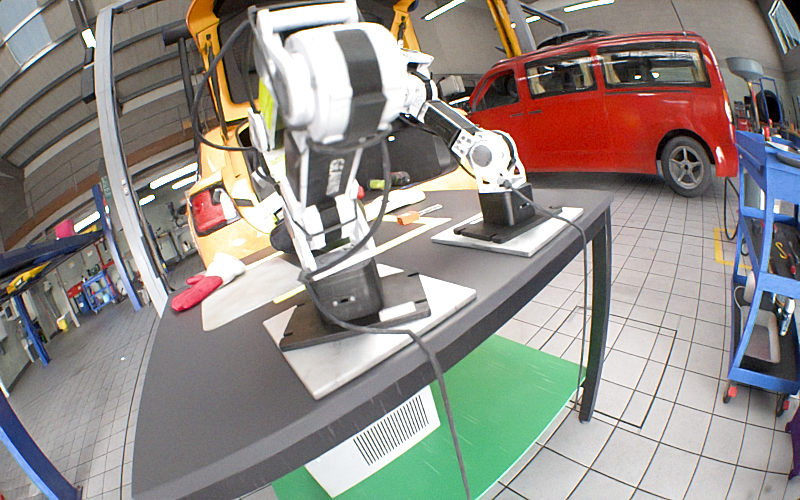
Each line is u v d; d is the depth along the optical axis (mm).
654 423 695
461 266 462
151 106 6847
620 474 607
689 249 1486
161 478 185
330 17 189
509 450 676
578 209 521
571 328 1355
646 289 1362
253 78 1404
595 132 2905
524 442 682
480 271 429
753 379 409
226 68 1236
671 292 1236
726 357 686
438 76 8440
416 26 7727
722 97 1322
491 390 902
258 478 241
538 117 3442
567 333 1334
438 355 344
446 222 700
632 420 762
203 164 1327
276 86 179
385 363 301
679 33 1425
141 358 2315
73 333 4325
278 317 445
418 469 706
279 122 299
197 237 1219
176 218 7592
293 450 260
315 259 390
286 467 257
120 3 1514
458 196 928
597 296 690
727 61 679
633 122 2432
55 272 4275
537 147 3689
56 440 1079
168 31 3628
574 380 807
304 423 253
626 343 1104
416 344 317
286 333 372
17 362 2614
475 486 608
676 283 1275
